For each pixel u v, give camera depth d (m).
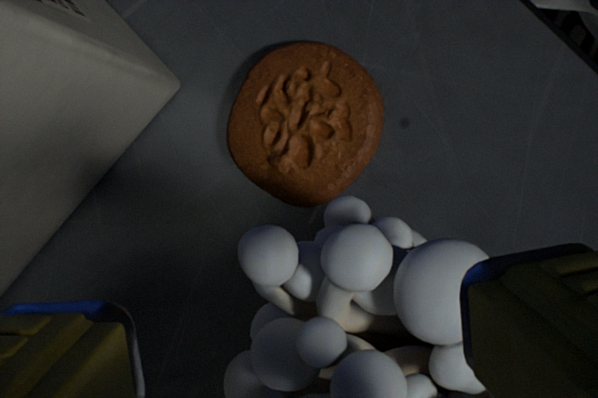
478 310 0.150
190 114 0.329
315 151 0.306
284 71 0.313
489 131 0.297
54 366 0.141
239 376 0.260
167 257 0.326
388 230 0.265
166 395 0.322
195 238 0.324
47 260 0.341
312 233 0.311
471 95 0.299
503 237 0.292
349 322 0.250
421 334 0.230
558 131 0.290
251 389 0.257
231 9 0.328
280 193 0.310
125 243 0.332
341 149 0.304
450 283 0.225
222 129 0.325
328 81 0.308
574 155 0.288
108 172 0.337
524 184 0.292
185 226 0.325
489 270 0.154
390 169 0.305
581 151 0.287
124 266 0.331
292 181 0.308
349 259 0.230
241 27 0.326
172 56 0.333
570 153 0.288
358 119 0.304
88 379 0.141
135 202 0.332
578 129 0.288
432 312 0.226
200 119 0.327
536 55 0.294
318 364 0.229
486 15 0.300
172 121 0.331
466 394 0.261
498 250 0.292
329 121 0.305
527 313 0.140
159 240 0.328
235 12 0.327
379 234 0.233
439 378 0.233
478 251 0.230
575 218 0.286
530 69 0.294
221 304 0.319
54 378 0.137
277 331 0.246
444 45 0.304
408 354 0.253
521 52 0.296
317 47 0.311
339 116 0.305
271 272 0.237
